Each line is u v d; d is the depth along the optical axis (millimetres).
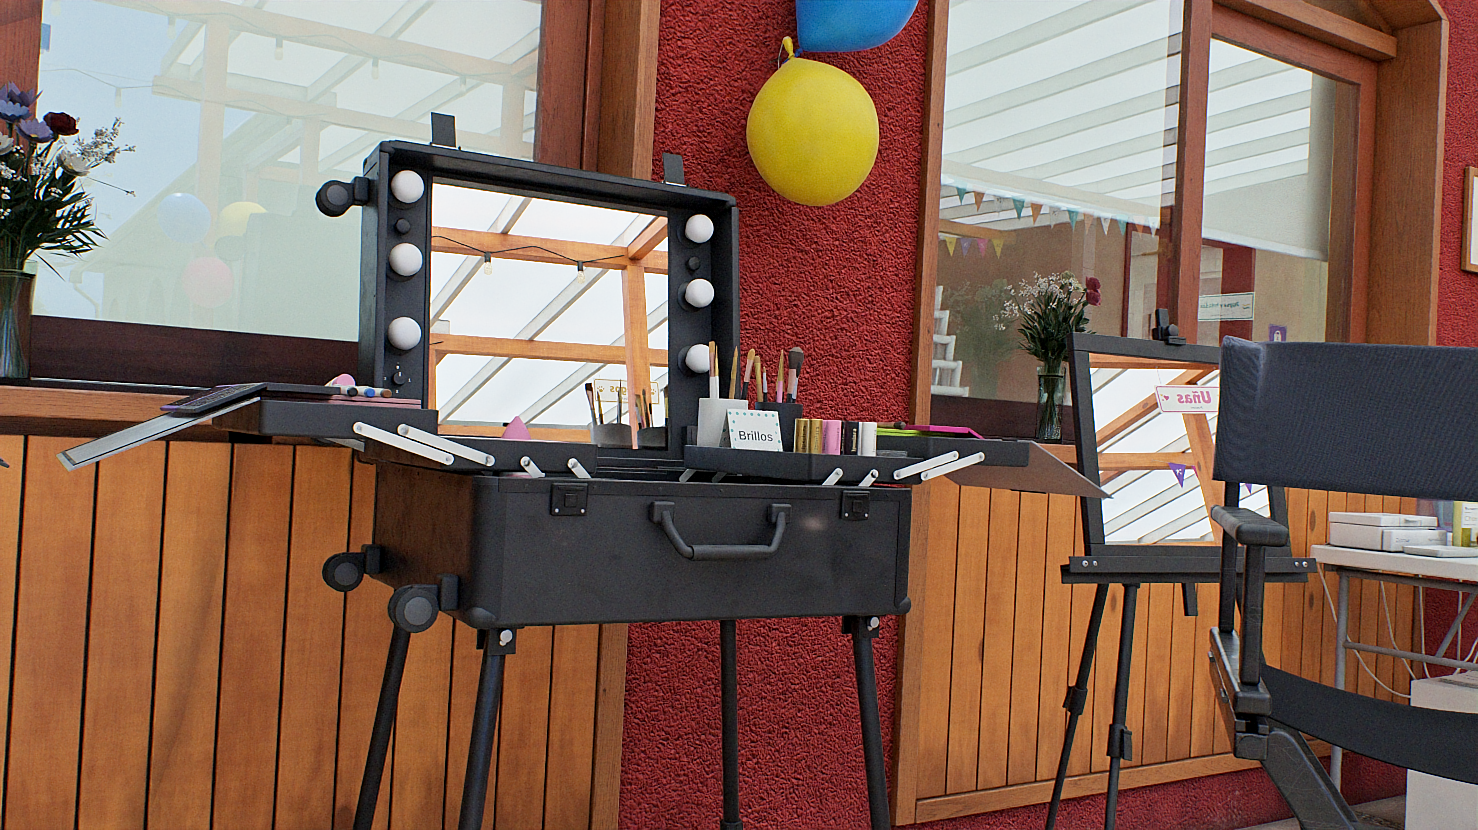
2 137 1741
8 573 1758
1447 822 3125
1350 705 1470
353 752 2024
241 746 1931
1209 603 3212
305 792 1984
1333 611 3349
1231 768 3251
